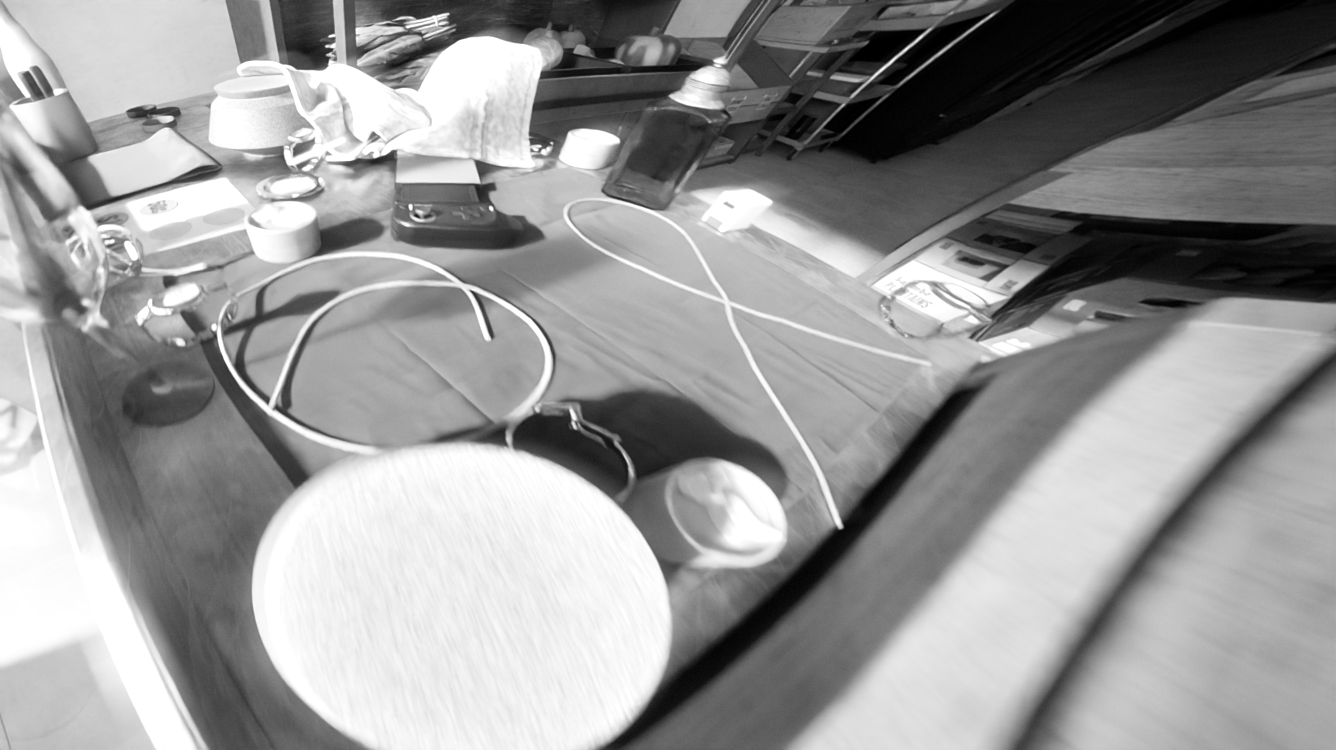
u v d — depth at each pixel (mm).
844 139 2358
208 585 170
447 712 73
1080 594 90
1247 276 972
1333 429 116
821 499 172
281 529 121
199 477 201
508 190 358
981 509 111
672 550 149
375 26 856
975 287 974
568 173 380
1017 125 2743
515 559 92
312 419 218
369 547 95
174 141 450
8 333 326
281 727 135
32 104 399
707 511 147
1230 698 78
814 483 178
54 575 941
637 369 227
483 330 247
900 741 74
